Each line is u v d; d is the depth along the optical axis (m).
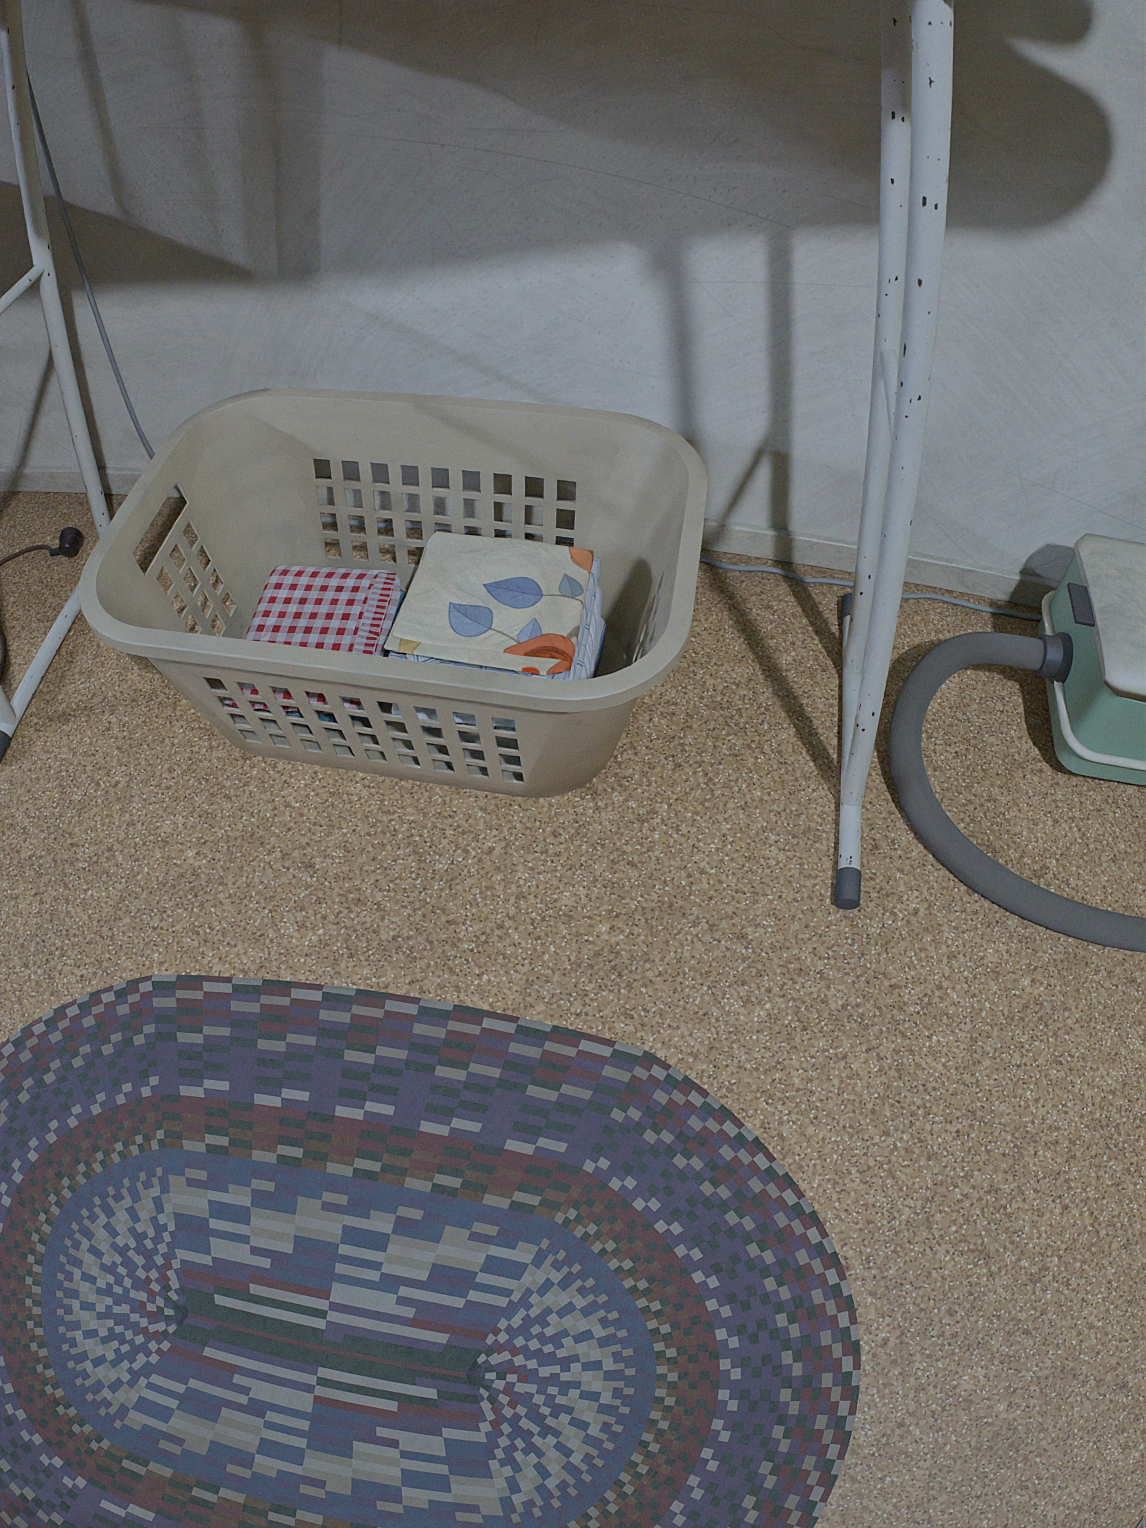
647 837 0.967
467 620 0.927
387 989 0.877
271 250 0.925
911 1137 0.795
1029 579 1.115
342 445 1.010
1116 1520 0.561
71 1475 0.592
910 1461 0.625
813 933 0.909
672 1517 0.605
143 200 0.874
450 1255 0.739
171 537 0.948
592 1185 0.773
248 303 0.988
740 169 0.780
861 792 0.942
